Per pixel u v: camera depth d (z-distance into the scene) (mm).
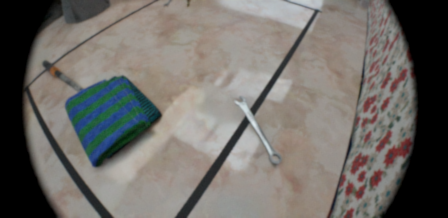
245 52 522
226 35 576
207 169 321
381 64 363
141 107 387
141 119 342
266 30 593
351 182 261
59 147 343
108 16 694
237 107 403
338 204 266
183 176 313
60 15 2650
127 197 290
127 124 340
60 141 352
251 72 470
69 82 437
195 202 287
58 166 318
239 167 322
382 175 193
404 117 201
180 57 512
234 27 606
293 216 270
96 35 606
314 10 695
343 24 634
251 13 668
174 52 526
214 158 333
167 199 290
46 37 640
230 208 281
